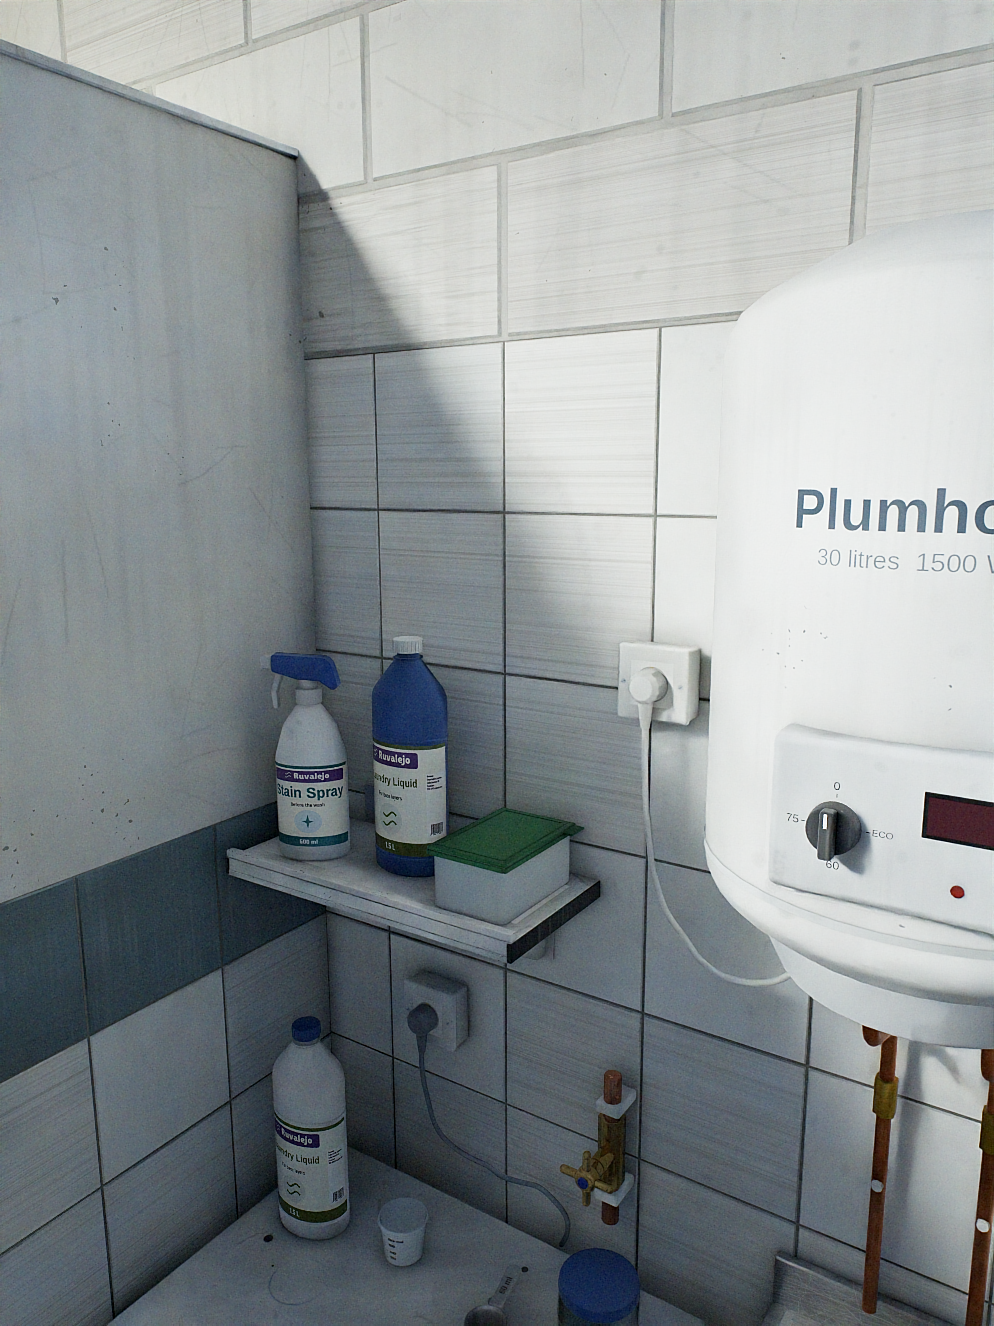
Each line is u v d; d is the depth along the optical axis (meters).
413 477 1.263
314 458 1.352
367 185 1.235
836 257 0.665
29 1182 1.110
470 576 1.238
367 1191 1.395
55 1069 1.123
